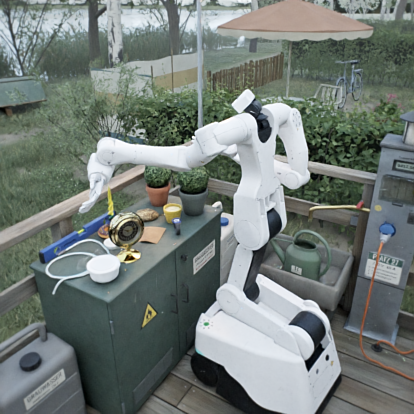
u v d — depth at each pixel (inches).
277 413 71.33
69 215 72.08
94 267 62.88
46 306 70.79
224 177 180.07
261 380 70.55
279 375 69.41
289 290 88.62
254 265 73.79
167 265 72.17
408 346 90.55
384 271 85.40
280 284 89.25
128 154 64.26
